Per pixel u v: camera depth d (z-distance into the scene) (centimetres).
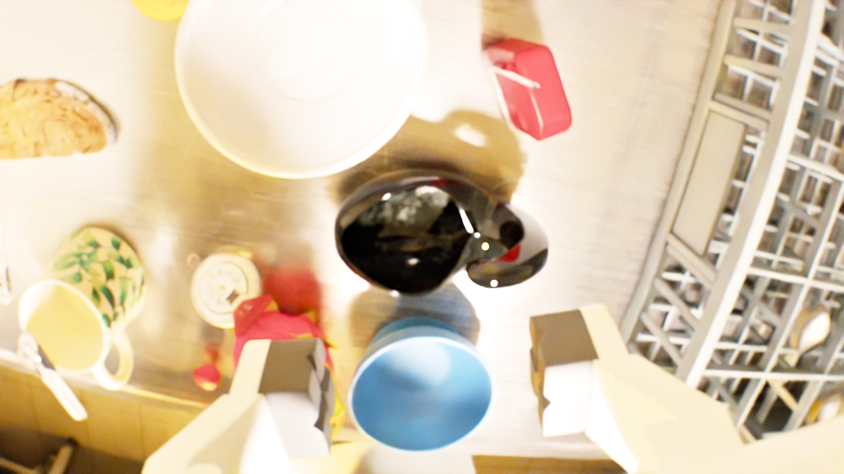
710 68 46.6
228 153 34.8
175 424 158.7
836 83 49.4
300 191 47.9
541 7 44.4
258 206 48.0
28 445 157.7
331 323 52.7
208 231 48.3
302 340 11.0
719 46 45.4
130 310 45.5
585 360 9.7
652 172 50.8
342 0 32.6
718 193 44.4
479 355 48.4
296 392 9.8
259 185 47.3
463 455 80.2
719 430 7.7
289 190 47.8
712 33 46.4
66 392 40.7
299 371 10.2
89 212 46.2
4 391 149.1
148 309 50.3
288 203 48.2
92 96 42.6
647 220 52.5
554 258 52.8
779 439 6.5
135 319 50.5
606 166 50.1
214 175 46.6
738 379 60.3
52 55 40.7
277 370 10.3
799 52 35.0
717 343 51.2
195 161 45.9
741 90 48.1
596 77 47.0
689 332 56.6
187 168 46.0
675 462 7.3
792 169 52.4
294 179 47.5
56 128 41.9
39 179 44.4
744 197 51.5
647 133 49.3
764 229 54.6
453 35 44.6
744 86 47.7
